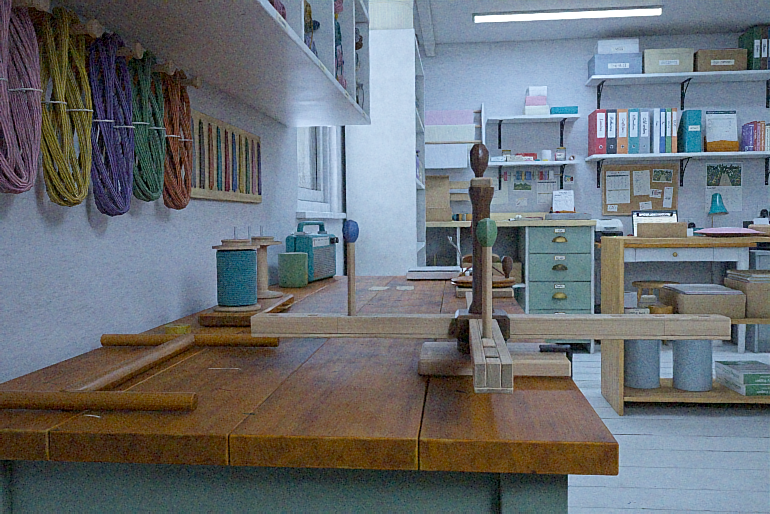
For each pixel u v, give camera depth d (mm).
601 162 5328
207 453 610
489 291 702
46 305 941
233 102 1737
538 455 580
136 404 670
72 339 1004
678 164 5257
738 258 4711
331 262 2203
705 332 825
